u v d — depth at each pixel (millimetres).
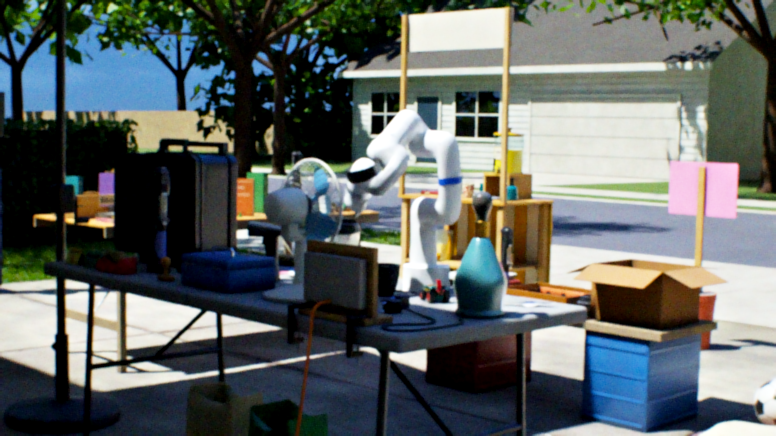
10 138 11241
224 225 3999
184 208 3908
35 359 5956
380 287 3363
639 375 4726
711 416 5019
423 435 4651
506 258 5396
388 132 3379
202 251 3923
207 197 3927
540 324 3109
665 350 4773
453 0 13298
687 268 4820
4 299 7933
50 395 5179
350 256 2931
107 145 11999
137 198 4048
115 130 12040
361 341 2839
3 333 6661
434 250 3498
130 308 7676
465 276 3025
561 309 3202
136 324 7072
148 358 4173
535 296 5184
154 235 3815
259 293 3401
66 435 4522
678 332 4717
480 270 3015
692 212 6605
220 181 3969
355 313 2928
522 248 7697
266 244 3663
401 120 3398
